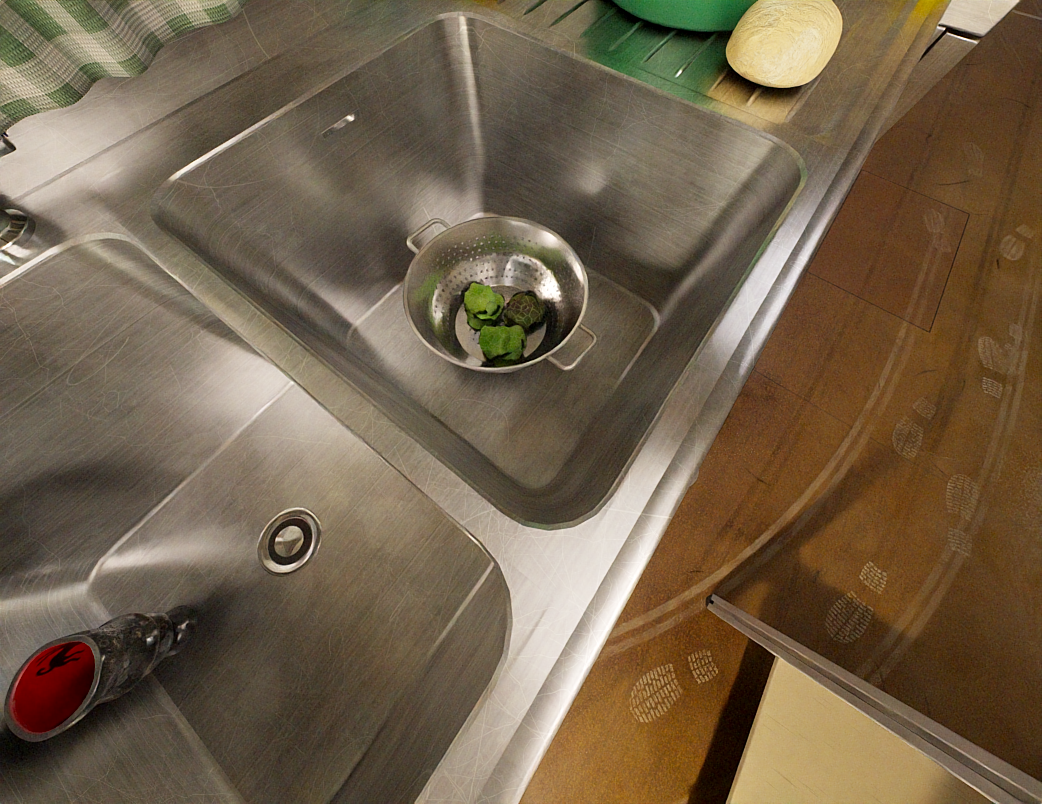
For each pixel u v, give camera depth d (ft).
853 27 1.230
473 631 0.876
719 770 2.617
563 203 1.674
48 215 0.856
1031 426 3.656
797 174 0.952
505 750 0.478
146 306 1.025
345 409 0.666
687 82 1.114
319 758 1.150
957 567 3.146
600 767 2.620
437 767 0.479
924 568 3.142
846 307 4.223
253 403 1.551
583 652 0.517
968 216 4.808
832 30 0.969
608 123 1.239
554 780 2.592
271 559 1.375
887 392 3.798
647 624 2.970
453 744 0.487
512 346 1.634
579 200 1.597
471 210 2.035
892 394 3.789
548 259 1.686
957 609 3.021
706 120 1.047
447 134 1.573
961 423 3.666
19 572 1.156
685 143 1.132
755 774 2.051
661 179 1.277
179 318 1.114
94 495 1.216
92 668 1.090
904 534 3.250
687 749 2.662
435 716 0.662
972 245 4.608
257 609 1.311
